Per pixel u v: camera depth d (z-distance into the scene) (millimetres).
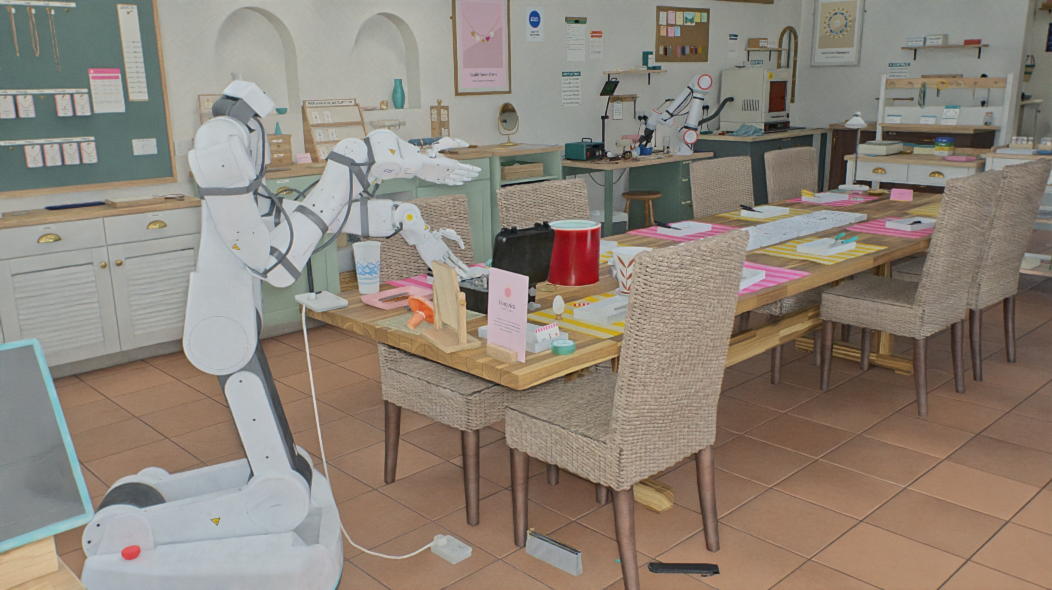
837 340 4534
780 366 4121
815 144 9118
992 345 4664
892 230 3783
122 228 4403
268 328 4970
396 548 2764
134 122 4638
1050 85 13504
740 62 8384
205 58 4862
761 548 2735
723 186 4366
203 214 1968
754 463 3318
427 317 2444
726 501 3031
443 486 3169
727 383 4158
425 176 2127
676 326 2305
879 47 8476
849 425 3656
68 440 837
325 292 2770
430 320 2472
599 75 7066
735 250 2405
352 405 3952
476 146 6121
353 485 3188
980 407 3831
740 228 3876
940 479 3174
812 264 3168
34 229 4133
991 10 7735
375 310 2644
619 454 2355
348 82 5500
